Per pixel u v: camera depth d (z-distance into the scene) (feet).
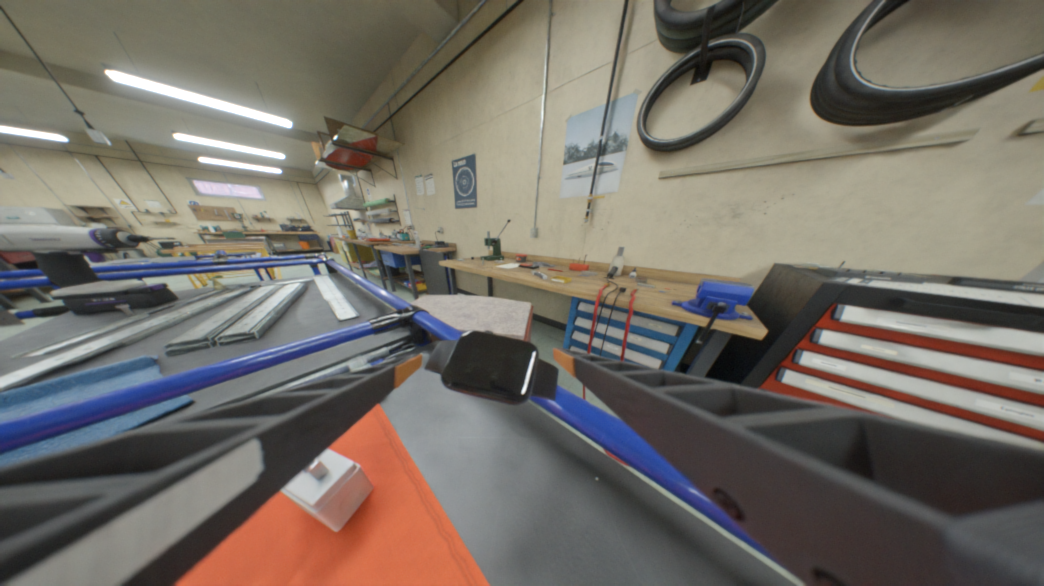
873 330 1.755
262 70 7.542
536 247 5.865
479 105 5.512
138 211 15.221
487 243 5.863
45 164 12.763
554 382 0.349
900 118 2.054
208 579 0.375
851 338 1.815
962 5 1.857
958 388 1.574
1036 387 1.355
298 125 11.621
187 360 0.978
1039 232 1.955
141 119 11.289
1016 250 2.041
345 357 1.023
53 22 5.874
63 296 1.378
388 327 0.998
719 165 3.078
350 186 13.821
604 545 0.426
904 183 2.282
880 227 2.457
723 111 2.682
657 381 0.205
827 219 2.671
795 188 2.749
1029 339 1.341
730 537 2.048
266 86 8.407
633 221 4.095
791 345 2.101
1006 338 1.381
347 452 0.591
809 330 1.998
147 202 15.484
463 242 8.098
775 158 2.738
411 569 0.390
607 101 3.582
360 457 0.578
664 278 3.977
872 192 2.417
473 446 0.616
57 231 1.296
